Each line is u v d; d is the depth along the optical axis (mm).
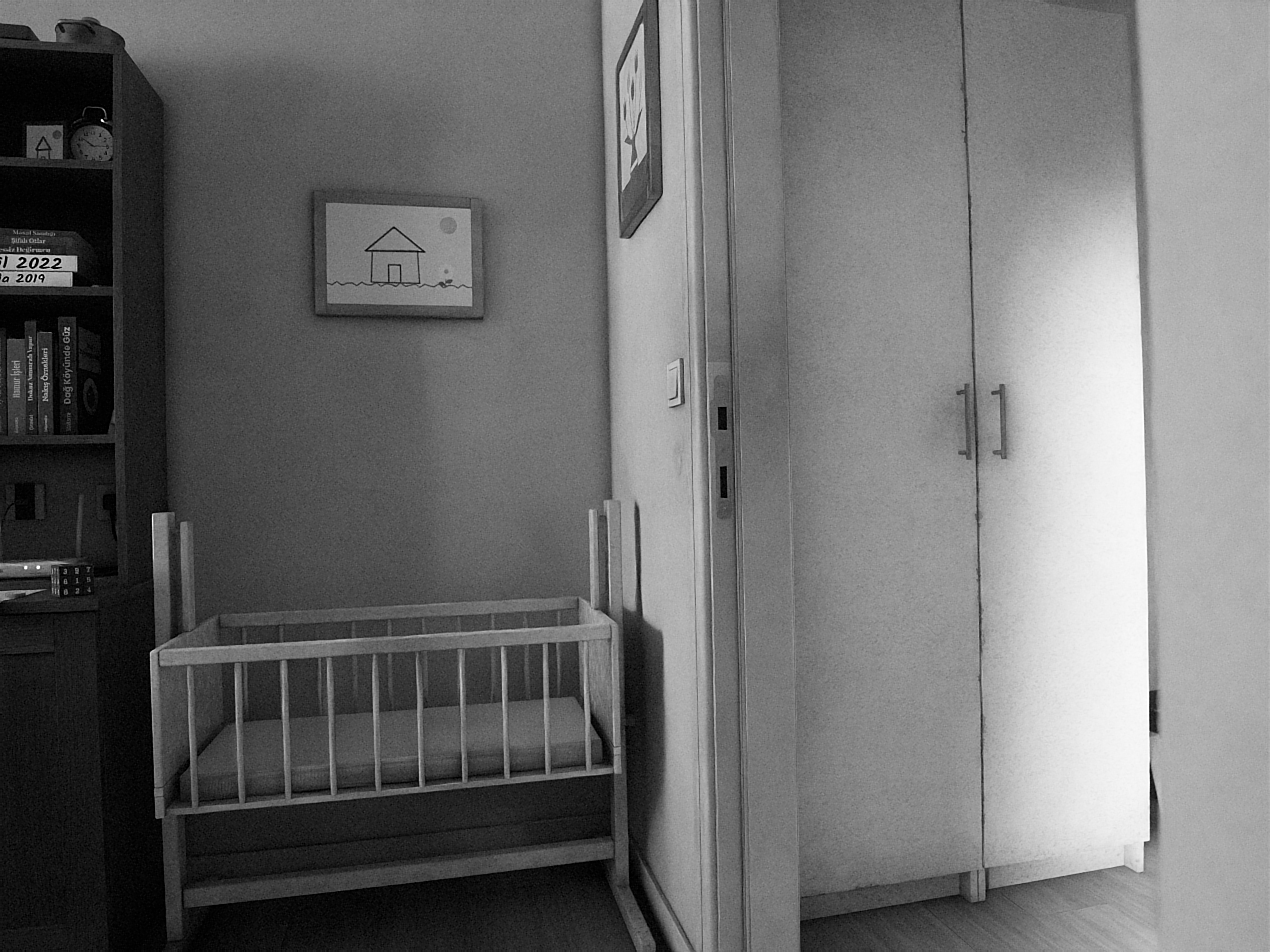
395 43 2008
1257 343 356
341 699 1968
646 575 1778
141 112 1742
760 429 1343
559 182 2098
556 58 2099
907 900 1767
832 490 1669
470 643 1549
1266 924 354
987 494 1751
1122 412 1833
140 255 1734
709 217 1339
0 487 1805
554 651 2086
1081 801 1802
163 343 1874
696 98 1346
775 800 1345
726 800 1338
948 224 1735
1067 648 1795
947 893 1790
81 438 1617
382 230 1978
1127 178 1843
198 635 1664
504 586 2059
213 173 1911
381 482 1994
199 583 1898
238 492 1920
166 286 1887
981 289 1752
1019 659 1767
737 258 1337
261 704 1927
